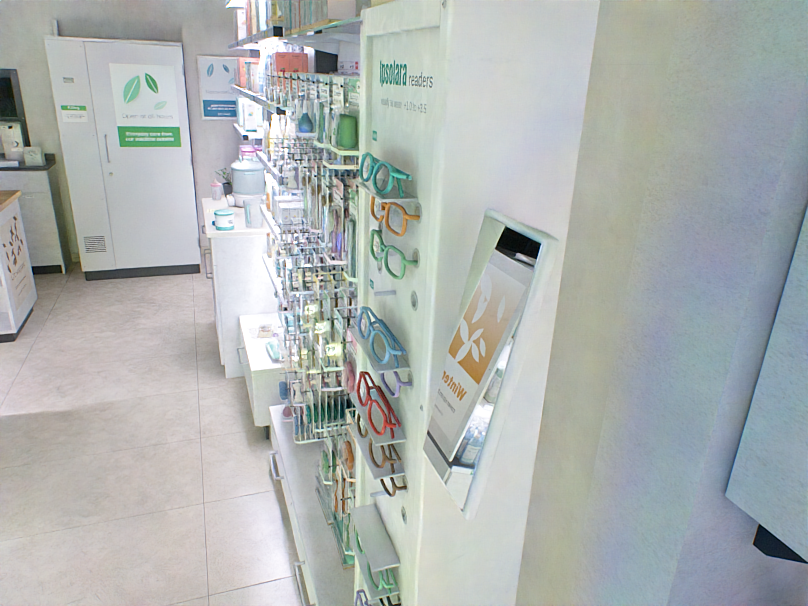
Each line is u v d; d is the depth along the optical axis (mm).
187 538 2332
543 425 1158
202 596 2080
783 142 641
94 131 4593
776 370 727
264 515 2468
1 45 4733
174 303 4605
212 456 2826
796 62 620
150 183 4855
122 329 4123
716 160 725
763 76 657
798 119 629
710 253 745
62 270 5114
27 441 2880
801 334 693
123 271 5065
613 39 879
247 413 3187
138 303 4577
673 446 834
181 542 2311
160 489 2593
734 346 723
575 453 1063
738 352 729
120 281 5018
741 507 793
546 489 1168
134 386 3406
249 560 2240
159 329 4146
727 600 927
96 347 3849
